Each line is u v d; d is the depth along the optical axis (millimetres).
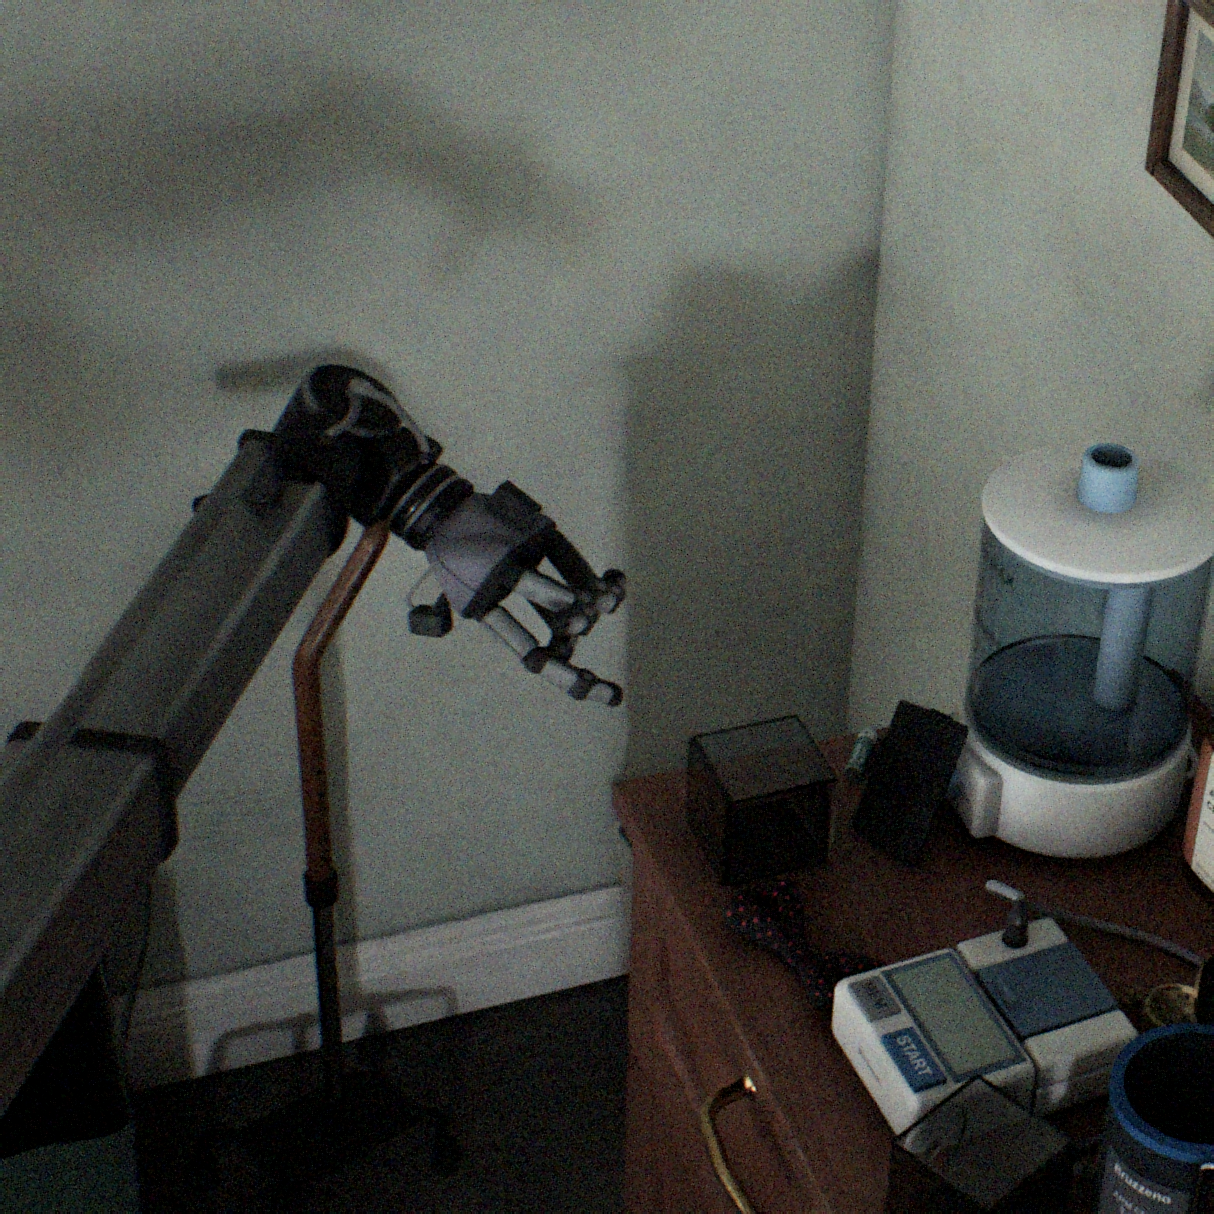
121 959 2614
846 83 2429
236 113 2183
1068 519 1749
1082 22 2079
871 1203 1588
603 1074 2800
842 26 2394
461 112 2271
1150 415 2092
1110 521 1753
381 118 2242
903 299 2519
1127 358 2111
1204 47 1896
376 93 2227
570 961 2876
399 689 2582
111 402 2276
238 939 2666
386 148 2259
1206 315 1979
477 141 2293
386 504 1792
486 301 2384
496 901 2796
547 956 2856
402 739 2618
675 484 2594
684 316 2489
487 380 2430
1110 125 2066
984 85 2266
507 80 2274
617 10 2284
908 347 2529
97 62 2111
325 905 2403
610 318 2453
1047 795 1823
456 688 2612
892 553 2667
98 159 2154
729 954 1747
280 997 2717
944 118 2355
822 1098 1652
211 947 2656
